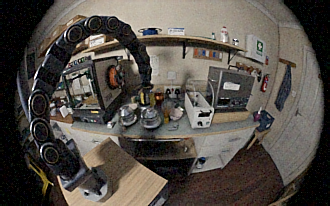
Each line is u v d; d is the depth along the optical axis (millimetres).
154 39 693
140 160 891
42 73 58
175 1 561
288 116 681
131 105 739
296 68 417
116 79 606
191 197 749
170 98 936
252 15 516
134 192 242
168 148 823
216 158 1116
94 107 629
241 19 596
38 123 55
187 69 946
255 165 921
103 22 141
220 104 582
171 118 629
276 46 664
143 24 689
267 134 1149
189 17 663
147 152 773
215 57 870
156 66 916
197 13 634
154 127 549
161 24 702
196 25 708
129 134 522
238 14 566
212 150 691
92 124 564
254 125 559
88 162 307
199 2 555
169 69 941
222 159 1066
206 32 743
